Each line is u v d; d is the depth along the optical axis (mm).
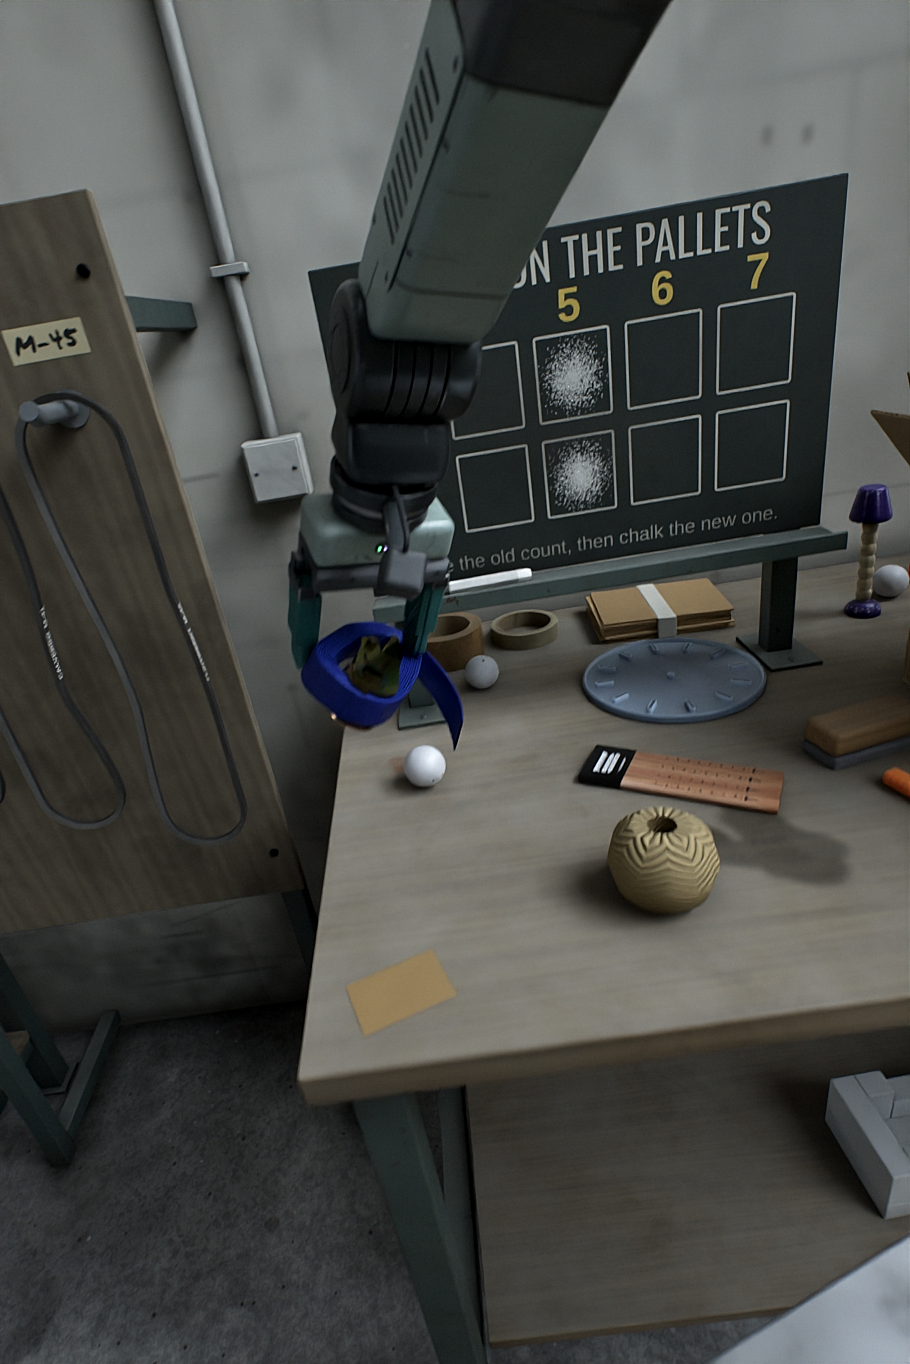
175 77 816
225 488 1039
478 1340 753
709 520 798
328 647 529
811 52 841
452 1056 476
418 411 415
